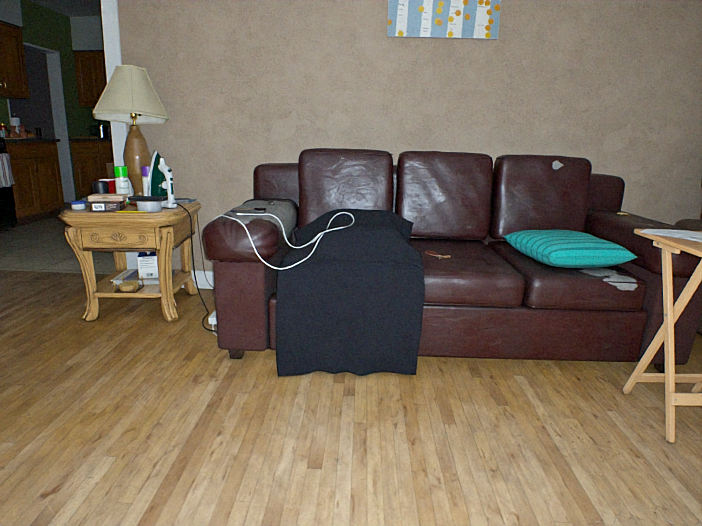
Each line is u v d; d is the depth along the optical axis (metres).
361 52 2.400
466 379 1.782
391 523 1.086
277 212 1.961
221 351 1.961
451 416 1.534
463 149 2.520
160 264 2.185
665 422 1.503
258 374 1.779
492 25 2.321
